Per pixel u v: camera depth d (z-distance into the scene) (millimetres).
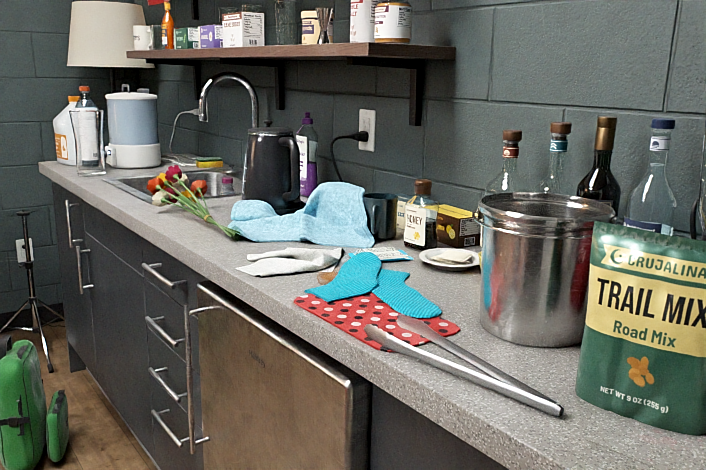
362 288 1094
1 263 3083
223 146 2575
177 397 1534
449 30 1506
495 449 697
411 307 1014
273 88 2196
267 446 1163
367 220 1448
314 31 1706
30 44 2955
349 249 1372
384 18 1414
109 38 2772
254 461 1219
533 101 1341
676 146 1113
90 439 2265
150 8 3015
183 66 2793
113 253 1968
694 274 659
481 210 915
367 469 980
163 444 1808
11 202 3051
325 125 1972
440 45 1536
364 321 967
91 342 2360
